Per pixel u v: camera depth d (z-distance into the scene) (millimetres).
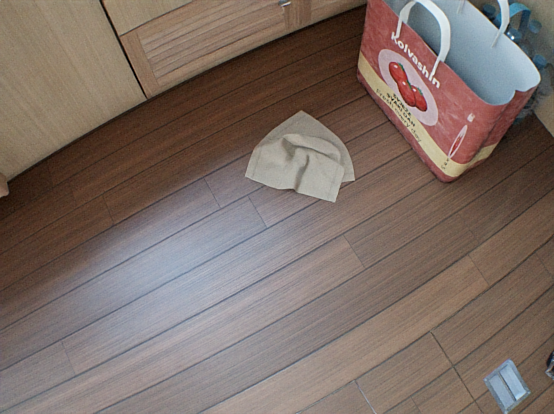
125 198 1094
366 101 1184
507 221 1033
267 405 889
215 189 1095
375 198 1071
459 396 874
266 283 998
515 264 988
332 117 1166
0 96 831
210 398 898
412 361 914
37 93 894
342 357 926
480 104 785
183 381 913
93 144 1164
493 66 935
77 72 919
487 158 1100
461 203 1057
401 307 964
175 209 1077
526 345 908
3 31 709
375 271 1000
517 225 1028
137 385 909
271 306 977
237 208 1073
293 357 930
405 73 966
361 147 1128
